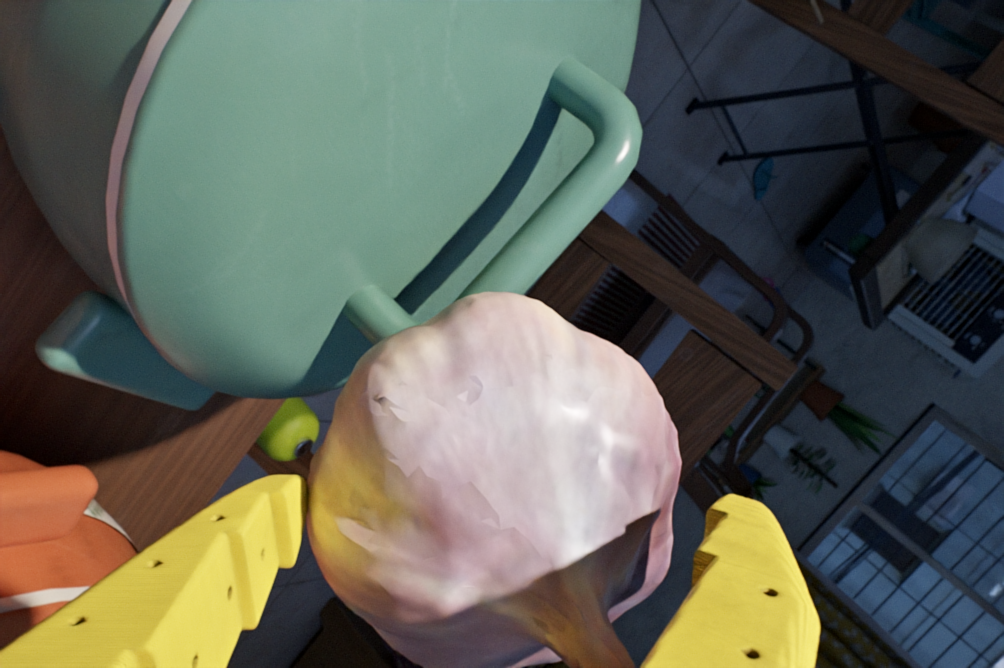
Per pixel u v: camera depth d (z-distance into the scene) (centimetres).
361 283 25.6
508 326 11.3
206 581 9.4
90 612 8.7
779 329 188.8
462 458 10.6
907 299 395.4
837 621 410.5
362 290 25.7
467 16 21.7
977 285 396.2
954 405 417.4
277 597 258.3
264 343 24.8
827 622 428.3
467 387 10.9
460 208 26.5
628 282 292.9
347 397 11.6
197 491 48.4
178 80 18.8
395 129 22.3
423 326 12.0
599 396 11.2
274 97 19.5
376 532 11.0
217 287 22.2
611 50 27.5
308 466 84.0
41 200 23.7
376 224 24.1
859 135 374.5
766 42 248.4
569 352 11.4
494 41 22.9
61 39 20.3
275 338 24.9
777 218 369.1
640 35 198.6
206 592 9.4
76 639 8.3
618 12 26.6
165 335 23.4
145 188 19.9
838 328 443.0
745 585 8.9
